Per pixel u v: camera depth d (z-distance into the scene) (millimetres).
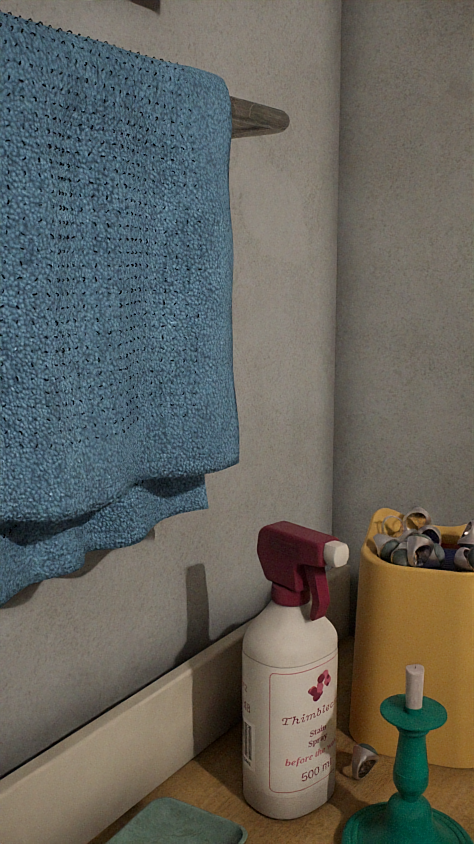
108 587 688
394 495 961
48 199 435
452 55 841
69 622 654
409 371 925
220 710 782
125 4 631
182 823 658
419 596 723
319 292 929
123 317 499
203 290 555
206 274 554
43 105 430
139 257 519
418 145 876
